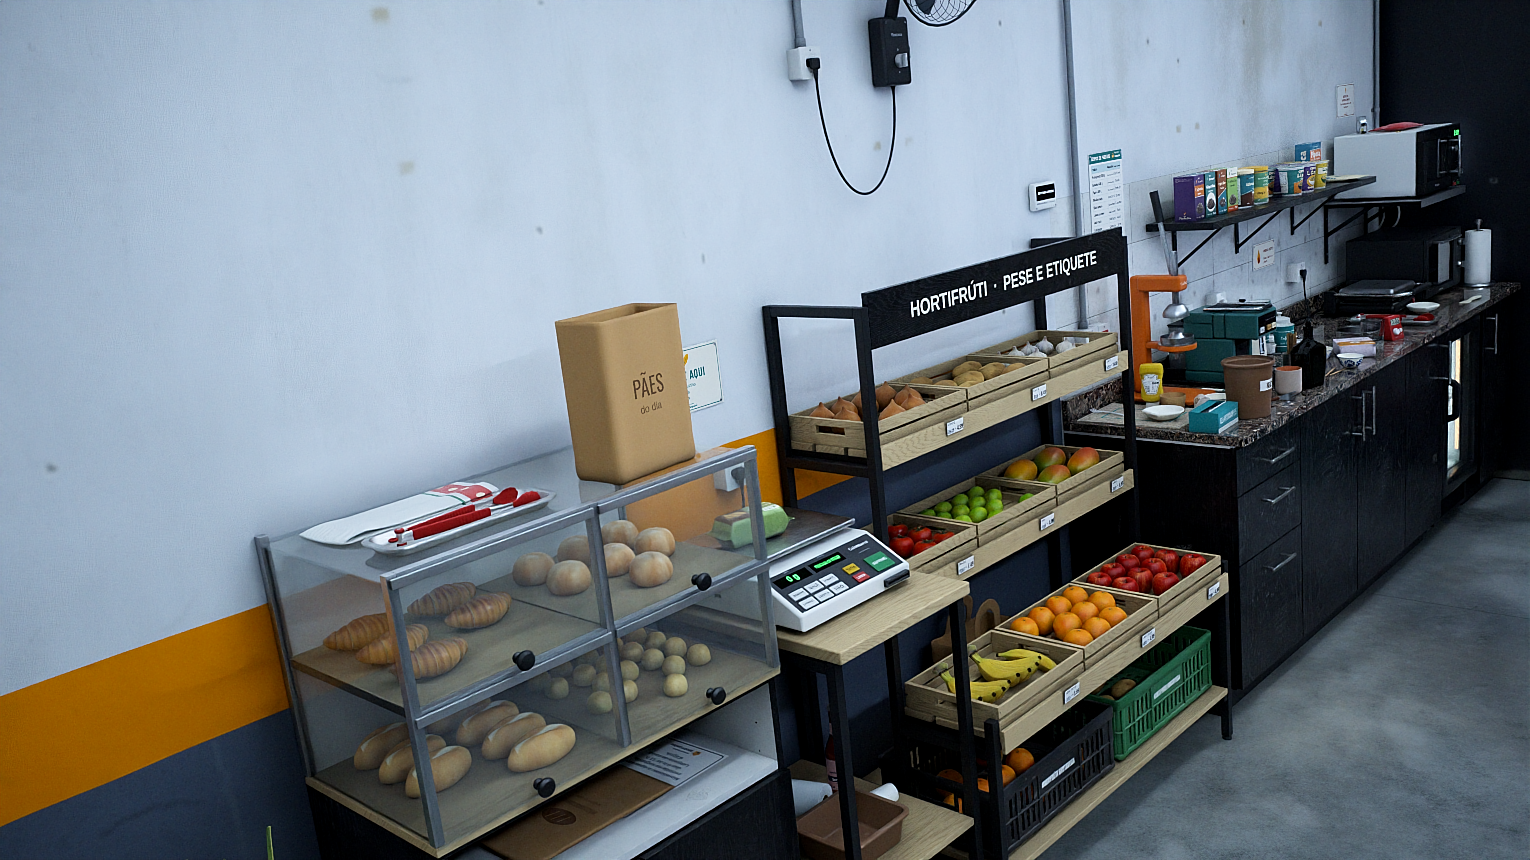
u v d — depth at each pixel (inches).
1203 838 132.81
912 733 121.85
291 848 92.40
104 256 80.17
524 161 101.84
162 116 81.96
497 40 99.16
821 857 112.25
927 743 134.08
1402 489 190.27
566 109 104.32
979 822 117.76
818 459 122.55
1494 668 162.07
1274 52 198.66
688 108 113.71
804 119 124.48
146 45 80.92
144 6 80.65
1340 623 179.95
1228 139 189.85
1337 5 214.59
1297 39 204.33
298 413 90.10
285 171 88.01
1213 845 131.41
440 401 98.16
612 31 107.01
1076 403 163.41
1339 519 173.04
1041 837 124.13
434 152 96.06
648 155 110.87
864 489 135.69
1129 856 131.12
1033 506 138.54
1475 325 208.98
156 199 82.11
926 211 139.40
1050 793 126.09
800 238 125.45
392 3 92.65
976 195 145.75
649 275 112.06
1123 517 160.32
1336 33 215.26
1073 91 156.67
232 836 89.18
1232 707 159.54
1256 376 152.63
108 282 80.46
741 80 118.05
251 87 85.87
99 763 82.44
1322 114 213.85
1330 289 220.29
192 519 85.41
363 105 91.70
